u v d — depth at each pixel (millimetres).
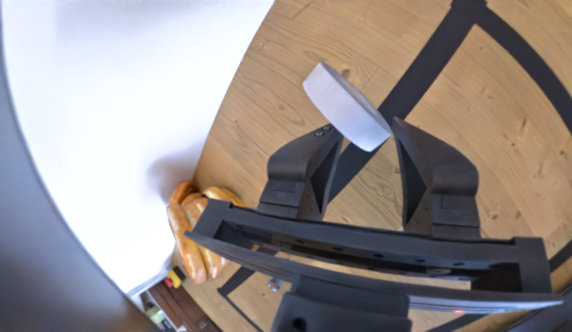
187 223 274
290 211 74
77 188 196
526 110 106
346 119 97
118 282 468
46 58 80
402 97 191
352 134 102
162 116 255
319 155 89
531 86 94
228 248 58
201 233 82
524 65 92
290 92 264
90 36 104
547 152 98
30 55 65
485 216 162
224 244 60
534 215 118
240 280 463
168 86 226
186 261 259
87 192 216
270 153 310
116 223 316
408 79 180
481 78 131
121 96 179
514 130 122
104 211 270
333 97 96
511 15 79
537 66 81
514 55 97
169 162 341
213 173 399
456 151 59
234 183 372
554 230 97
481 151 153
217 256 295
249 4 209
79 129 156
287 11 226
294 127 276
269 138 303
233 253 55
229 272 480
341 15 193
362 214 256
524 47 84
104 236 304
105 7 95
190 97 272
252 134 319
